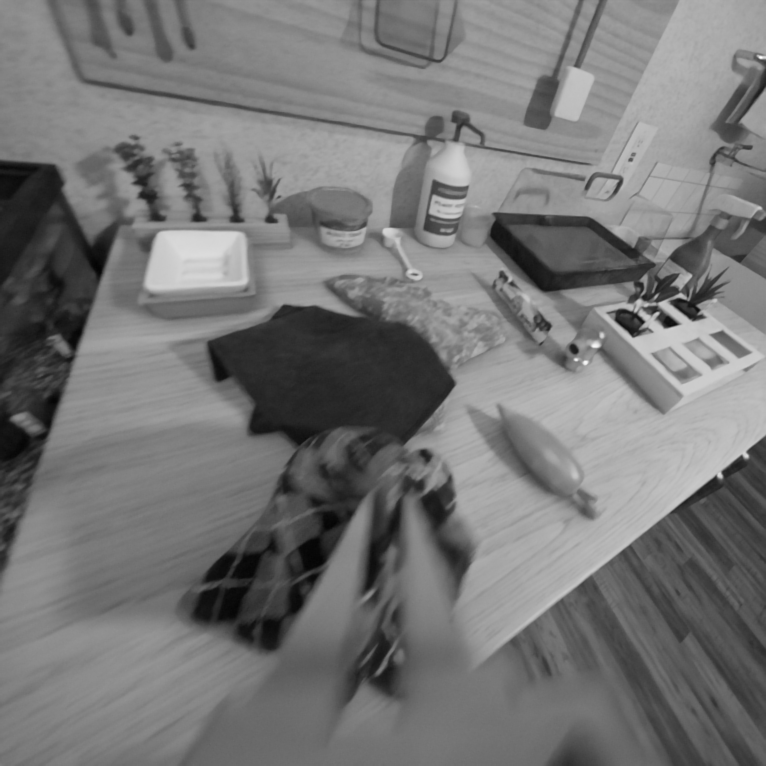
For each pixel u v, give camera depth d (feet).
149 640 0.650
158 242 1.241
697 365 1.630
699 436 1.481
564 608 3.345
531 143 2.224
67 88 1.215
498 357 1.509
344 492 0.628
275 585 0.706
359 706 0.660
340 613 0.239
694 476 1.308
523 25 1.726
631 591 3.624
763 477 5.382
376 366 1.147
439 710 0.172
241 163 1.605
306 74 1.457
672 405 1.480
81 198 1.427
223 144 1.526
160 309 1.133
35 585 0.663
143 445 0.888
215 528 0.802
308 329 1.250
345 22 1.403
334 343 1.210
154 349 1.096
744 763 2.867
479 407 1.276
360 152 1.819
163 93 1.333
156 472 0.852
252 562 0.735
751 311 4.027
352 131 1.733
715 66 2.593
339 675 0.195
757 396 1.836
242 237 1.397
